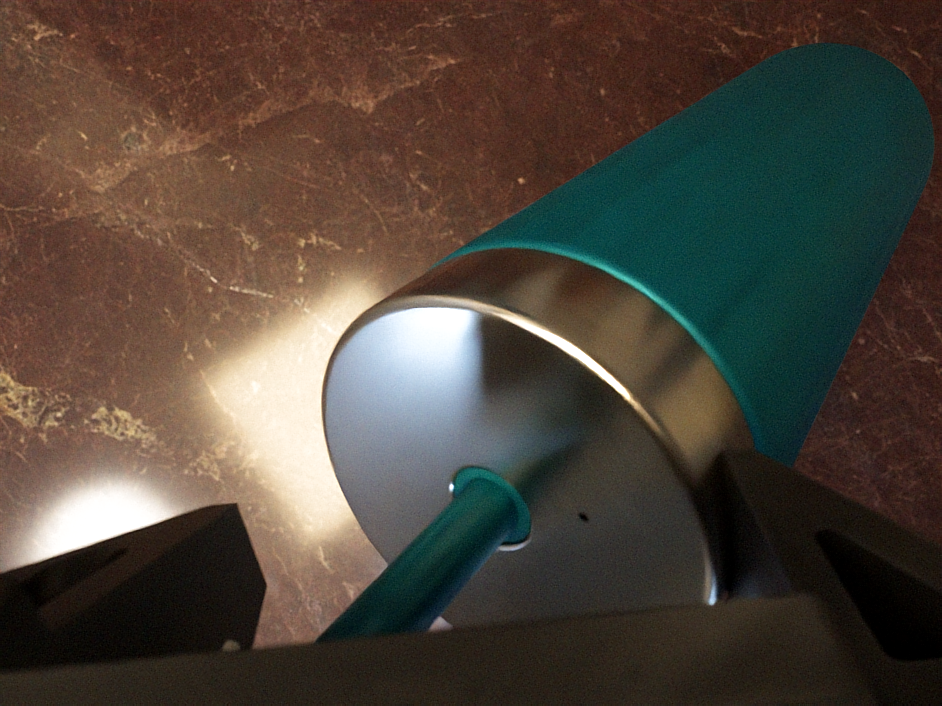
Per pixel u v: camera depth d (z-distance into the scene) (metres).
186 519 0.095
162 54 0.464
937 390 0.441
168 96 0.463
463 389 0.109
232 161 0.460
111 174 0.462
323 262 0.456
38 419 0.459
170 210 0.460
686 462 0.094
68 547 0.455
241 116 0.461
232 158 0.460
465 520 0.109
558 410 0.100
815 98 0.190
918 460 0.440
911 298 0.443
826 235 0.147
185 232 0.459
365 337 0.116
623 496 0.101
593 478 0.103
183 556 0.084
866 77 0.216
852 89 0.204
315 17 0.461
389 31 0.459
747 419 0.108
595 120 0.453
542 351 0.097
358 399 0.124
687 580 0.102
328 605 0.449
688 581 0.102
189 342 0.457
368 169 0.457
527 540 0.117
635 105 0.452
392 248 0.455
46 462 0.458
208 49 0.463
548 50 0.455
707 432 0.099
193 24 0.464
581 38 0.455
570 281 0.105
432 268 0.125
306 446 0.453
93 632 0.065
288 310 0.456
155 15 0.465
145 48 0.464
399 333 0.111
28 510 0.457
